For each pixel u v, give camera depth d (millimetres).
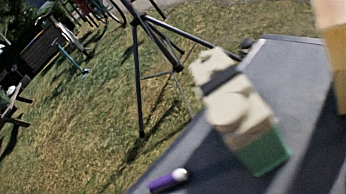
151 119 1456
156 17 3040
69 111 2471
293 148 193
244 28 1577
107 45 3533
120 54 2810
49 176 1668
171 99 1489
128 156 1304
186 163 261
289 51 290
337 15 123
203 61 246
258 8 1656
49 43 6901
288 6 1432
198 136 283
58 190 1440
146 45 2489
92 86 2591
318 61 245
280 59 291
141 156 1242
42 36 6763
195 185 230
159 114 1437
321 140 178
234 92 185
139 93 1304
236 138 164
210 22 1956
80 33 6810
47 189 1513
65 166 1641
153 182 248
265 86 275
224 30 1726
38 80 5578
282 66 280
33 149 2338
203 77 225
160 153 1181
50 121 2629
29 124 3131
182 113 1319
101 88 2367
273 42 324
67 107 2612
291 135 205
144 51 2351
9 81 6961
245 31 1542
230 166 223
